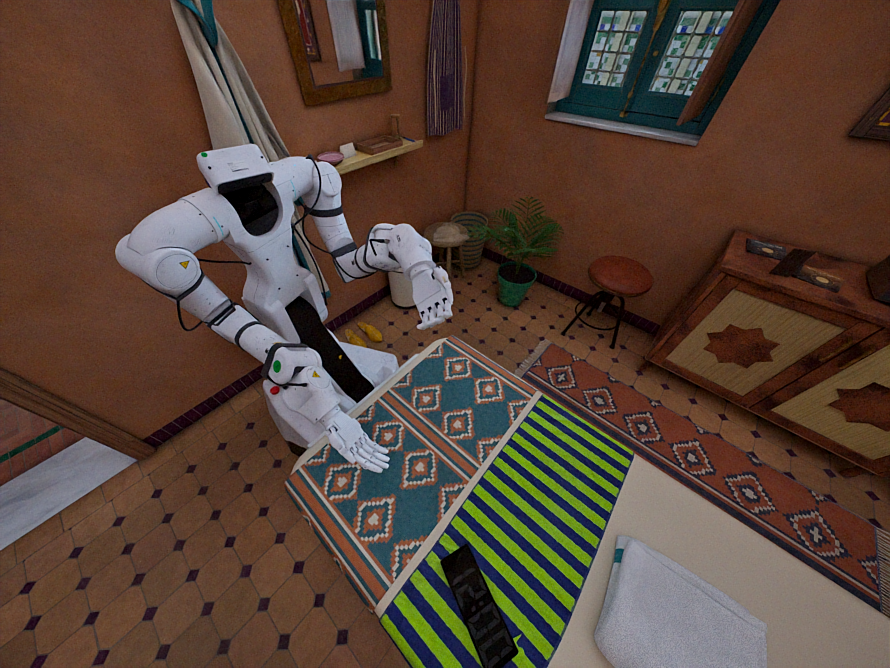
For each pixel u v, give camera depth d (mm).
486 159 2150
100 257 1030
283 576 1180
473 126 2077
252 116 1052
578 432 840
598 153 1677
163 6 870
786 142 1222
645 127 1547
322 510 706
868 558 1215
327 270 1782
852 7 981
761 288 1227
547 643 561
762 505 1345
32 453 1505
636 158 1576
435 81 1612
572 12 1323
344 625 1086
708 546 663
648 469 775
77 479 1421
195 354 1440
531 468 775
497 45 1710
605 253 1960
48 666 1017
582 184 1821
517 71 1716
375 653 1039
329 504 716
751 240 1378
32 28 739
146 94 927
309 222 1544
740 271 1231
